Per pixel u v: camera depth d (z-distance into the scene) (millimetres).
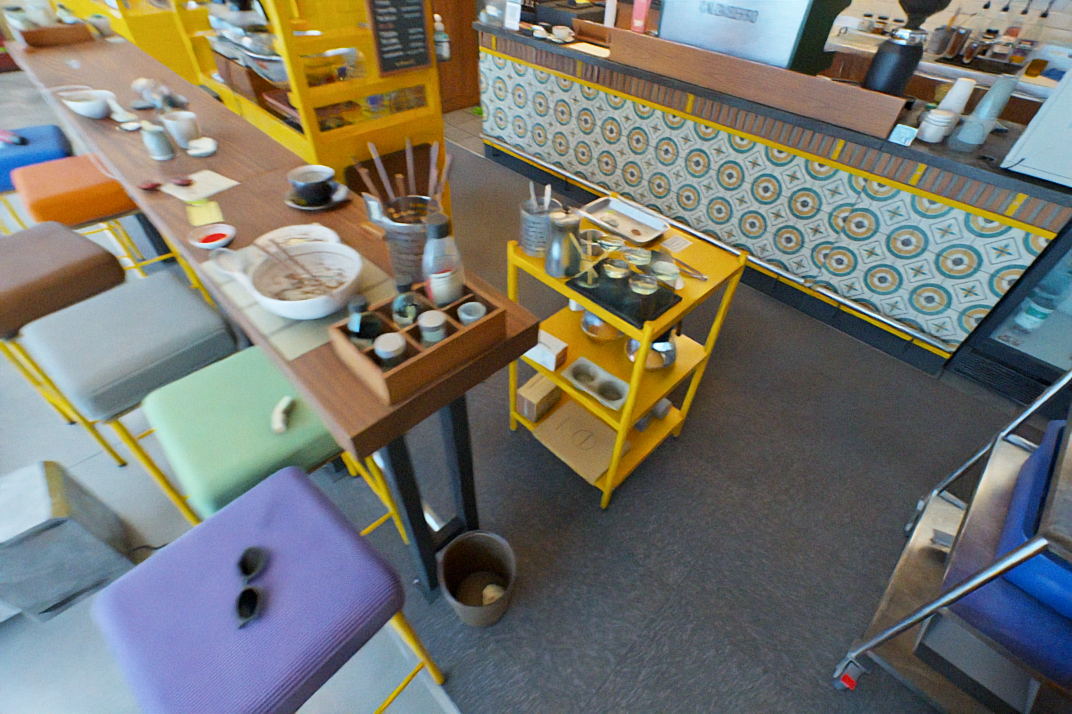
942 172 1949
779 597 1580
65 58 1913
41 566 1346
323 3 3455
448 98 4485
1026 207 1818
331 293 807
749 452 1979
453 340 772
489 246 2987
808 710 1366
